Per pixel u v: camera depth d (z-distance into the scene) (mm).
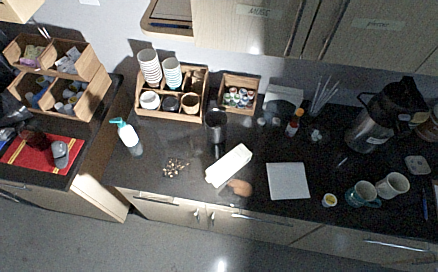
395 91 863
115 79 1367
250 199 1028
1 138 1135
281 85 1244
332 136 1182
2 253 1759
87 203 1348
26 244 1789
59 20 1145
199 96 1218
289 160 1118
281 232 1377
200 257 1745
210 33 669
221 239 1805
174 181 1068
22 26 1217
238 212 1181
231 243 1791
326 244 1418
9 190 1435
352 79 1134
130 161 1116
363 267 1712
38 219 1877
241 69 1201
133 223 1862
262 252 1761
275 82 1234
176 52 1183
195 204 1197
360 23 573
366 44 616
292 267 1713
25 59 1171
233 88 1238
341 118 1234
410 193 1041
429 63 629
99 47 1245
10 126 1195
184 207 1286
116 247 1778
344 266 1716
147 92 1223
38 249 1772
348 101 1256
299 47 657
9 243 1792
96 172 1310
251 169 1096
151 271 1701
